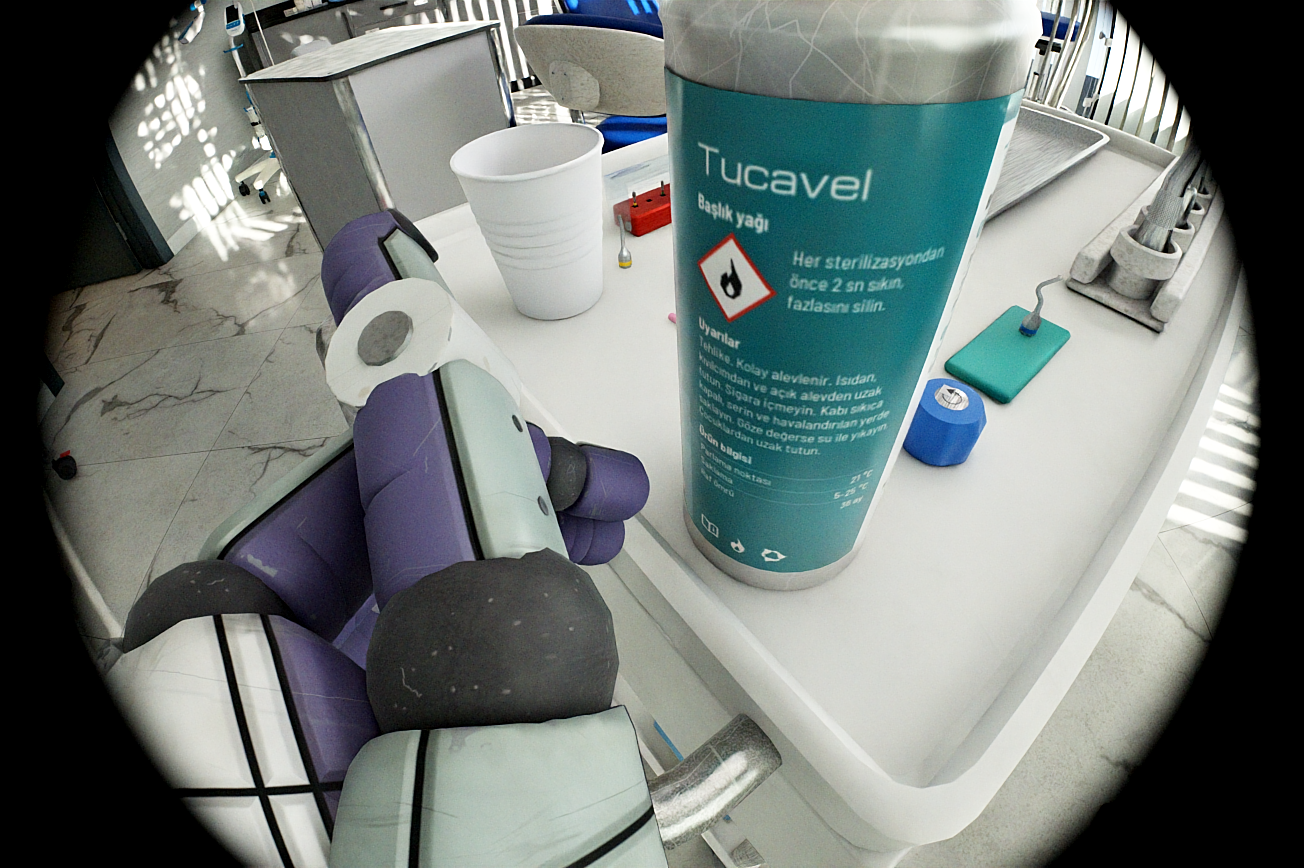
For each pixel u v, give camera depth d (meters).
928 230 0.082
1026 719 0.118
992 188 0.085
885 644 0.153
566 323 0.279
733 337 0.106
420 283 0.059
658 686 0.252
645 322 0.275
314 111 0.961
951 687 0.142
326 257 0.068
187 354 1.825
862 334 0.095
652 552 0.161
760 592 0.168
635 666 0.282
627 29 0.820
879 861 0.130
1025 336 0.237
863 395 0.107
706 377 0.120
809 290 0.090
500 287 0.310
